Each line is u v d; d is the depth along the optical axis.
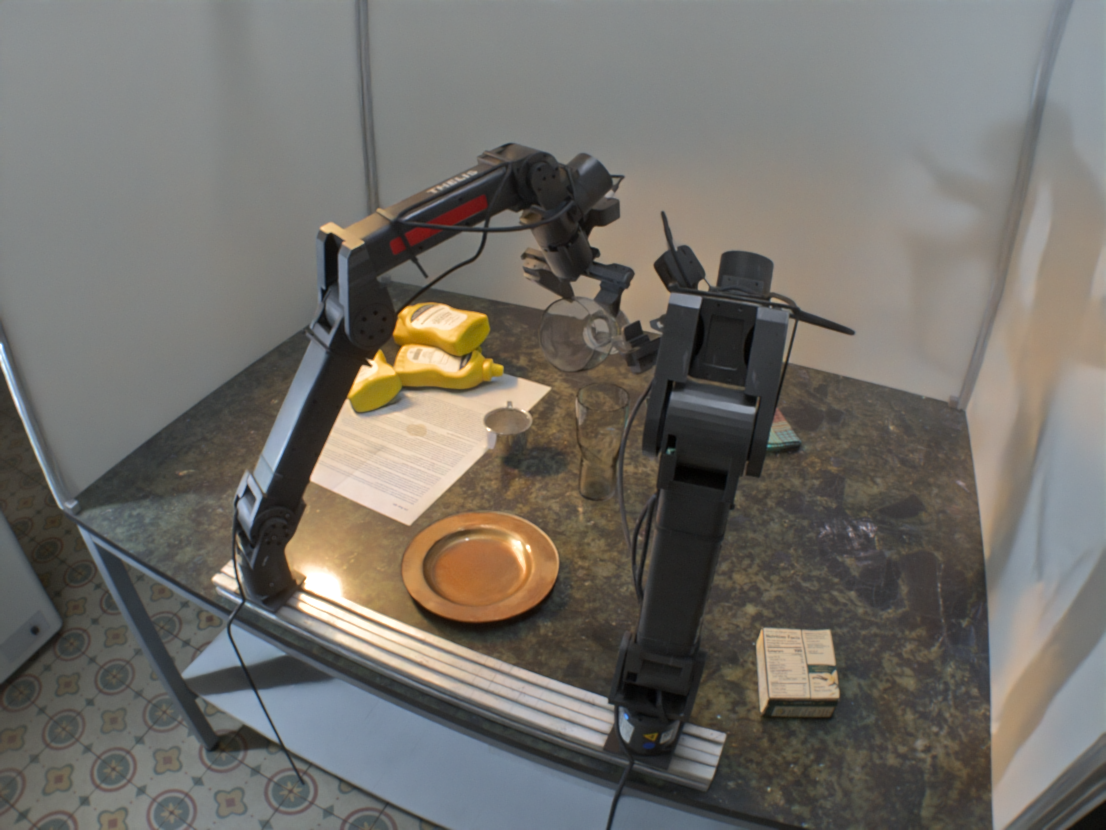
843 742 0.690
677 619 0.574
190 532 0.963
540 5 1.226
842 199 1.190
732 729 0.718
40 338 0.892
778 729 0.714
